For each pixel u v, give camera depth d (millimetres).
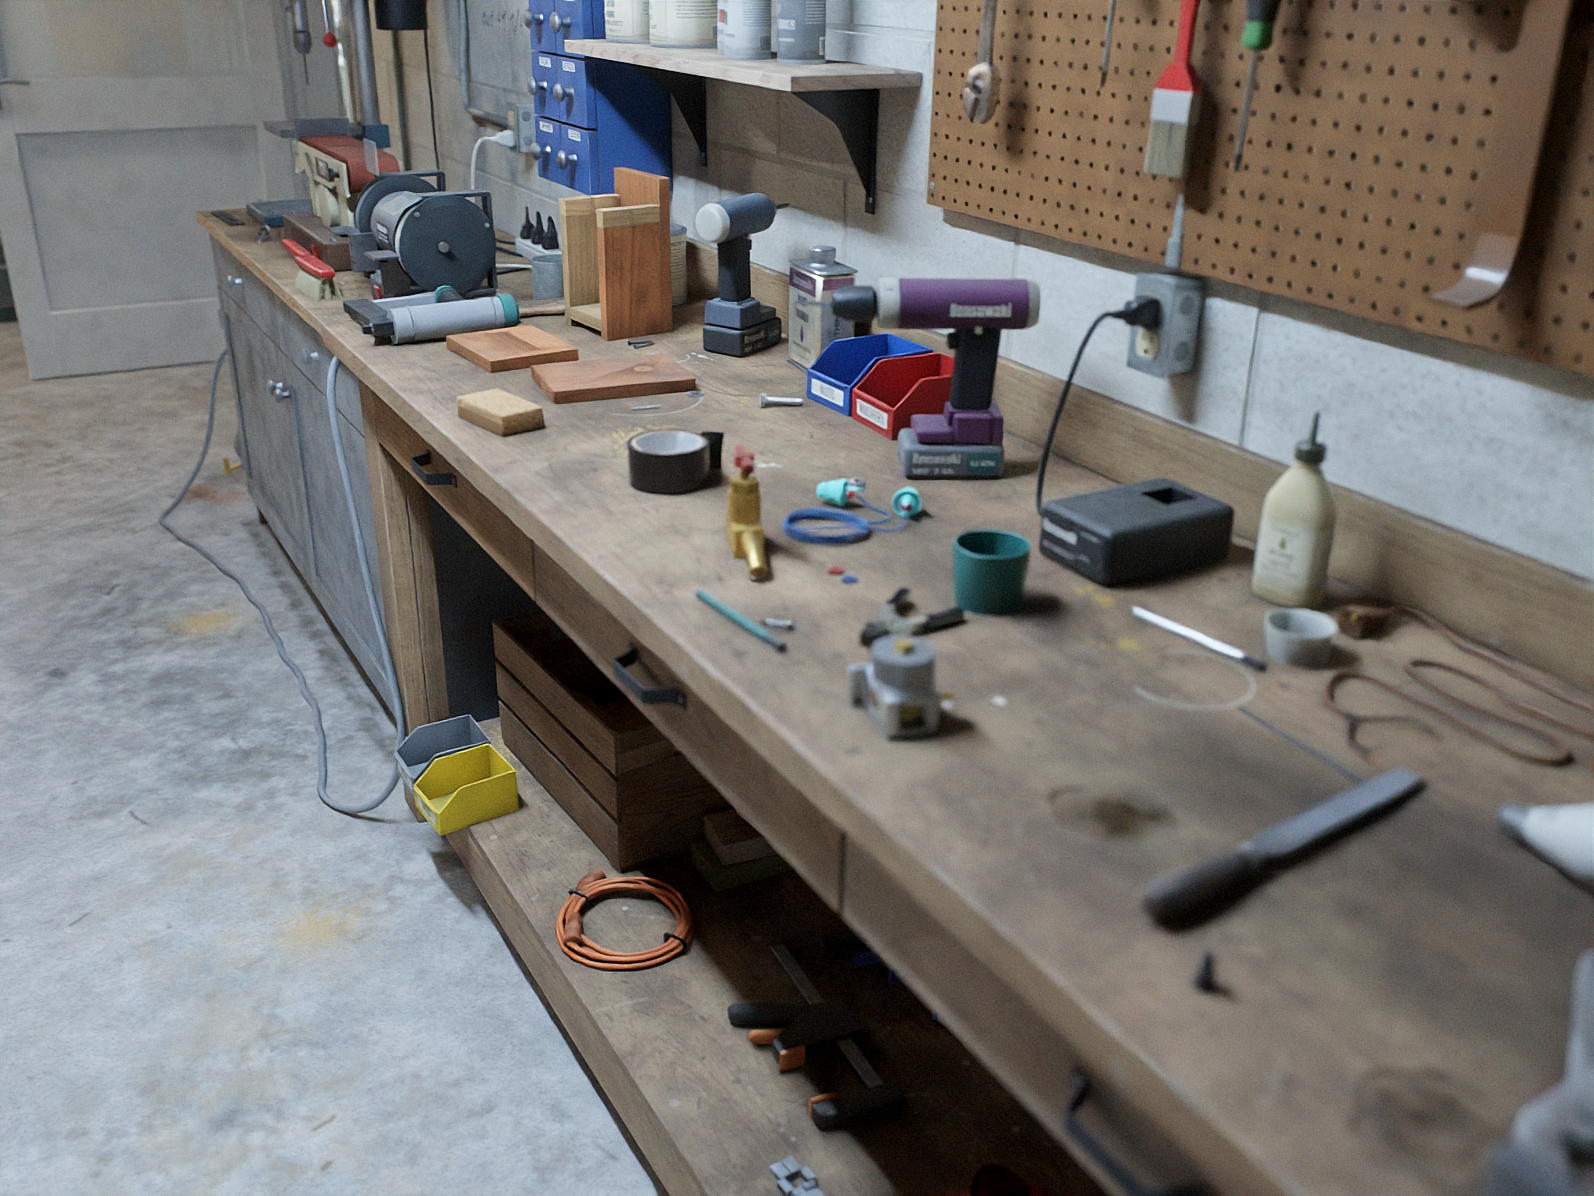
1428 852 1004
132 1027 2131
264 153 5273
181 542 3838
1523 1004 860
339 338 2254
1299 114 1364
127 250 5193
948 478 1698
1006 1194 1617
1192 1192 856
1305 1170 740
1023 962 903
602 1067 1910
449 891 2446
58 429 4700
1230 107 1434
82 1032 2119
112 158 5063
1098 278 1685
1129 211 1584
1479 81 1200
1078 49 1605
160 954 2284
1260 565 1385
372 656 2908
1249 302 1494
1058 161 1669
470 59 3432
